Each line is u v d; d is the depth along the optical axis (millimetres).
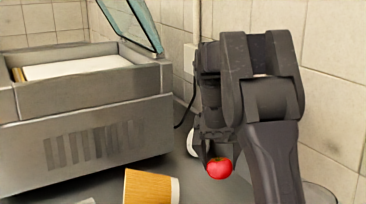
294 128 422
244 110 424
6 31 1849
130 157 908
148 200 704
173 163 948
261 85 434
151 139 921
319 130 661
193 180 872
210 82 708
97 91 810
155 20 1215
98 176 895
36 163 795
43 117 773
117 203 793
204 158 777
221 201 794
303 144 709
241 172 879
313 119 669
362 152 592
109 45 1113
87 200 805
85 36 2050
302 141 705
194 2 931
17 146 763
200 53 674
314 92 655
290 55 450
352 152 606
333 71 610
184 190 834
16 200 809
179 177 885
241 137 444
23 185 796
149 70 856
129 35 1041
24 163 782
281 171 404
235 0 810
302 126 698
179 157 977
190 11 997
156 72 867
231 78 431
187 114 1082
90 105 812
